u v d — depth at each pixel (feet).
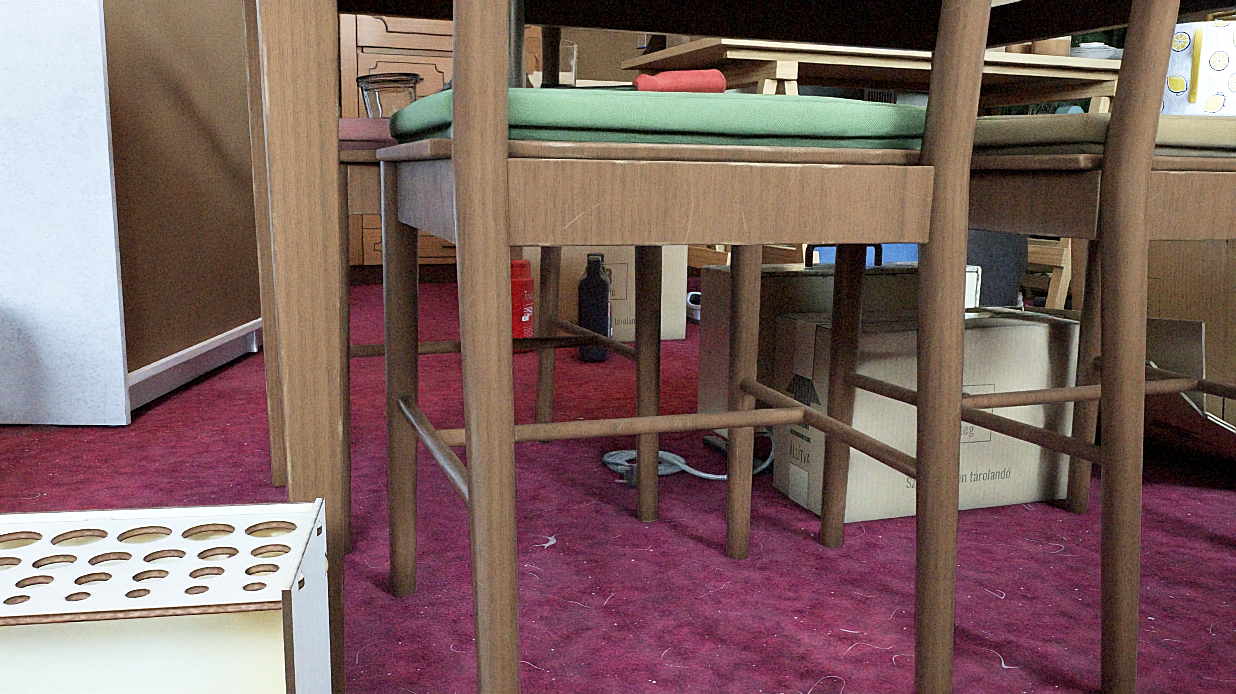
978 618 3.269
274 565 1.859
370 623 3.169
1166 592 3.499
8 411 5.454
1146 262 2.606
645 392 4.044
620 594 3.415
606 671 2.885
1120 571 2.679
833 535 3.869
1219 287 5.146
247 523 2.071
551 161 2.113
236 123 7.223
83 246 5.315
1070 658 3.005
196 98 6.501
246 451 5.078
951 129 2.369
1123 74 2.557
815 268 4.875
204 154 6.643
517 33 2.929
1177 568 3.718
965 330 4.181
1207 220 2.717
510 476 2.130
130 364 5.622
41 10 5.114
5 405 5.448
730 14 4.900
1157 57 2.502
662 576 3.574
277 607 1.703
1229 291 5.096
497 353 2.087
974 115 2.382
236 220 7.244
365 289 12.091
